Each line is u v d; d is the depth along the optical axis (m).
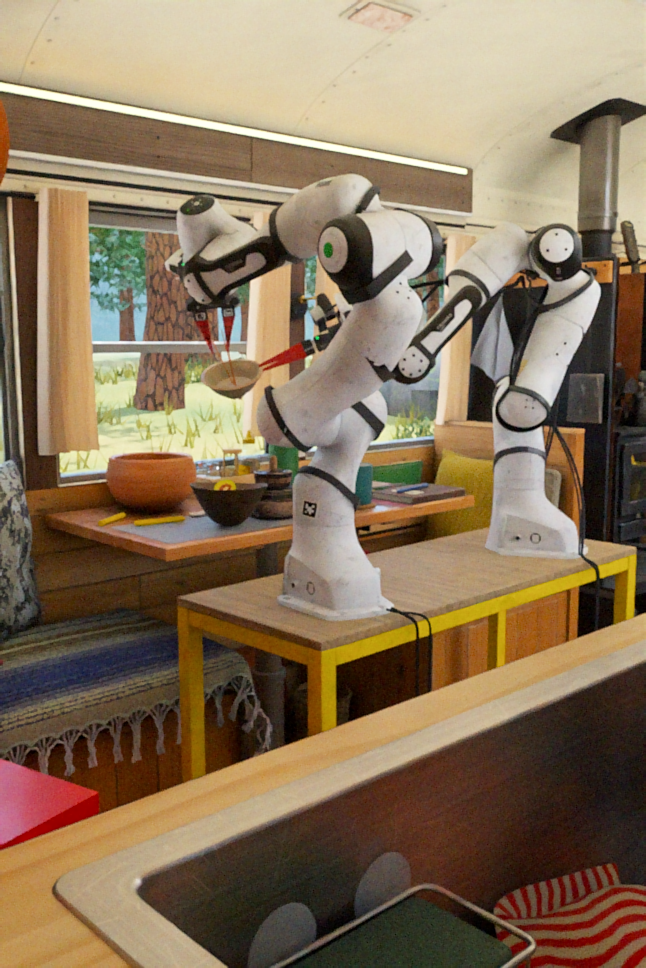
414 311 1.489
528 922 0.547
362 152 2.741
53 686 1.777
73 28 1.999
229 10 2.064
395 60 2.424
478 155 3.055
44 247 2.116
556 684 0.613
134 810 0.453
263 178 2.524
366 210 1.507
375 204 1.530
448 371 3.062
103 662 1.890
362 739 0.534
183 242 1.814
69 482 2.299
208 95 2.341
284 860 0.448
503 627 2.445
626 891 0.558
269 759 0.509
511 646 2.651
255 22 2.130
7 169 2.093
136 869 0.399
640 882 0.687
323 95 2.499
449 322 2.048
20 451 2.199
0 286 2.159
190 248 1.814
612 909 0.540
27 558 2.128
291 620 1.601
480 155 3.059
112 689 1.785
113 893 0.381
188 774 1.788
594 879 0.636
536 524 2.080
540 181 3.343
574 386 2.845
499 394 2.079
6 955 0.346
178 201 2.398
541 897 0.598
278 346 2.607
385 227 1.454
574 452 2.747
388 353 1.521
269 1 2.058
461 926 0.469
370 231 1.433
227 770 0.496
